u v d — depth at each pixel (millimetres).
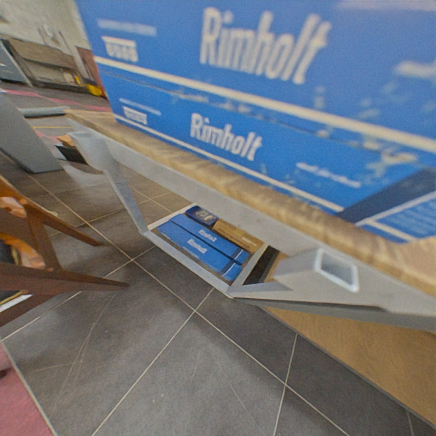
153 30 125
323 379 555
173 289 689
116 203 1049
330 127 106
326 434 458
